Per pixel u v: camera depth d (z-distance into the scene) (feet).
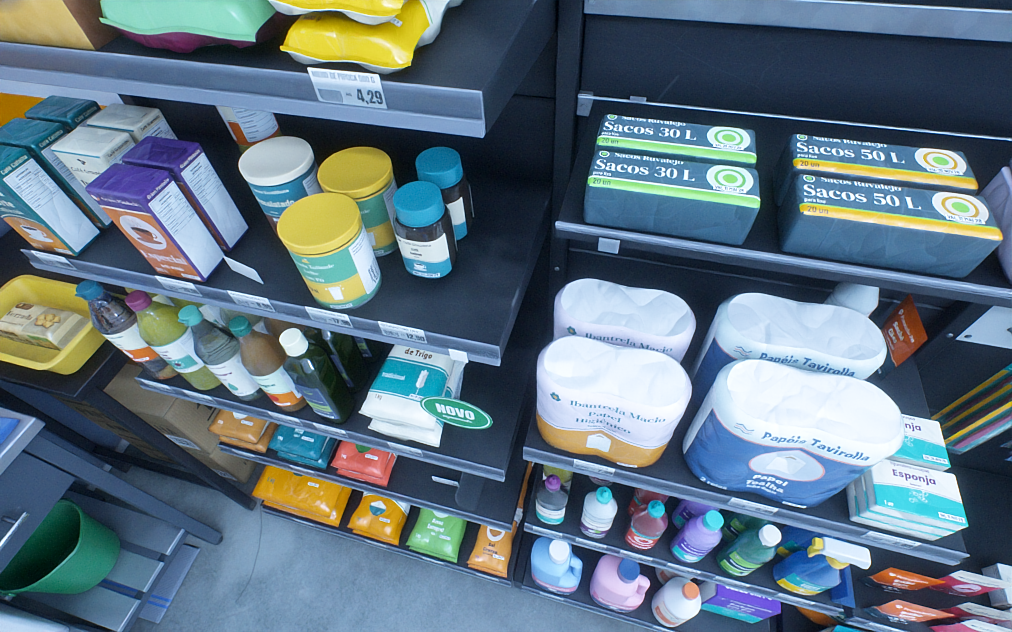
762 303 2.407
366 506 4.771
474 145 2.787
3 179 2.235
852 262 1.645
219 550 5.343
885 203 1.536
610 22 2.119
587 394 2.224
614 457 2.598
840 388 2.113
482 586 5.030
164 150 2.234
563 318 2.510
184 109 3.160
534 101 2.488
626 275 3.259
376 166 2.304
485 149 2.788
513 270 2.428
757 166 1.960
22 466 3.329
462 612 4.897
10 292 3.742
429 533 4.602
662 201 1.637
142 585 4.526
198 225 2.344
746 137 1.767
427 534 4.598
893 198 1.548
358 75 1.365
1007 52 1.842
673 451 2.706
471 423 2.419
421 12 1.419
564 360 2.340
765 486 2.437
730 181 1.630
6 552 3.327
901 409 2.801
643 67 2.225
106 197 2.096
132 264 2.562
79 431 5.509
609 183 1.656
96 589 4.521
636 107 2.245
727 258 1.705
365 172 2.279
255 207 2.803
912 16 1.786
